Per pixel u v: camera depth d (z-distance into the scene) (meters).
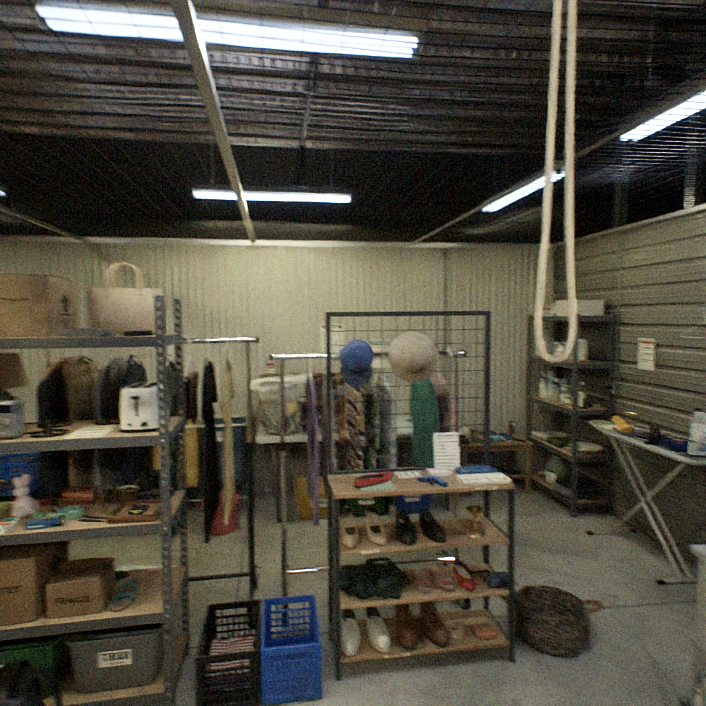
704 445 3.189
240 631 2.886
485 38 3.070
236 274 4.882
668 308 3.852
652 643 2.783
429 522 2.654
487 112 4.253
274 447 5.039
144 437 2.192
